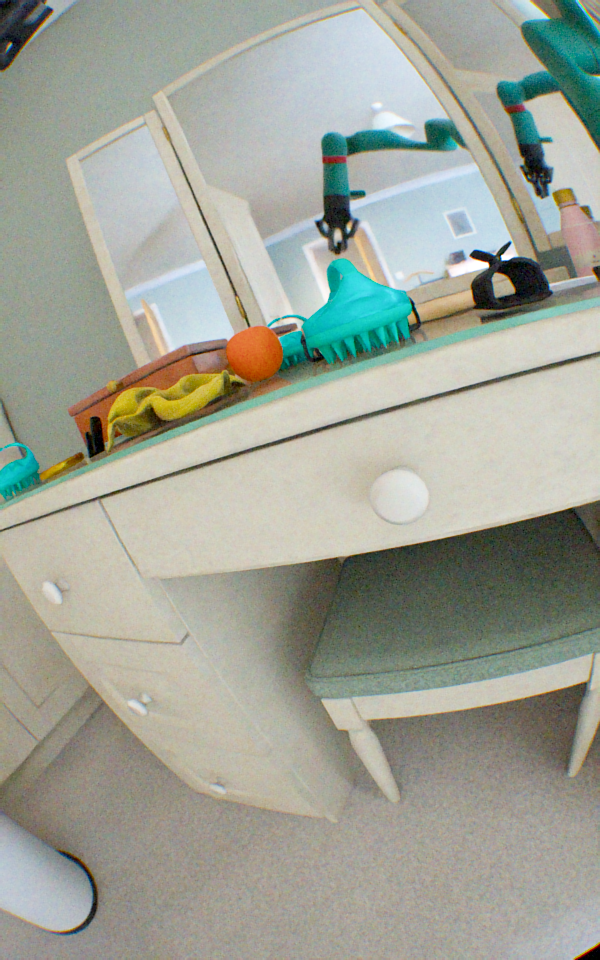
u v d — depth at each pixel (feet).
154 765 2.691
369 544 0.886
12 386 3.360
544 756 1.623
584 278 0.920
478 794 1.619
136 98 1.876
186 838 1.899
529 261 0.715
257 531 0.976
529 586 1.357
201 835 1.914
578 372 0.594
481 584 1.510
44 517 1.309
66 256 2.592
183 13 1.415
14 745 2.522
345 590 1.894
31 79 1.909
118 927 1.059
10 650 2.925
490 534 1.796
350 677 1.368
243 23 1.416
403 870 1.314
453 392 0.717
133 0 1.345
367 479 0.828
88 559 1.292
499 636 1.208
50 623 1.673
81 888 1.290
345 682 1.372
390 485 0.711
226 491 0.961
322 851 1.616
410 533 0.841
